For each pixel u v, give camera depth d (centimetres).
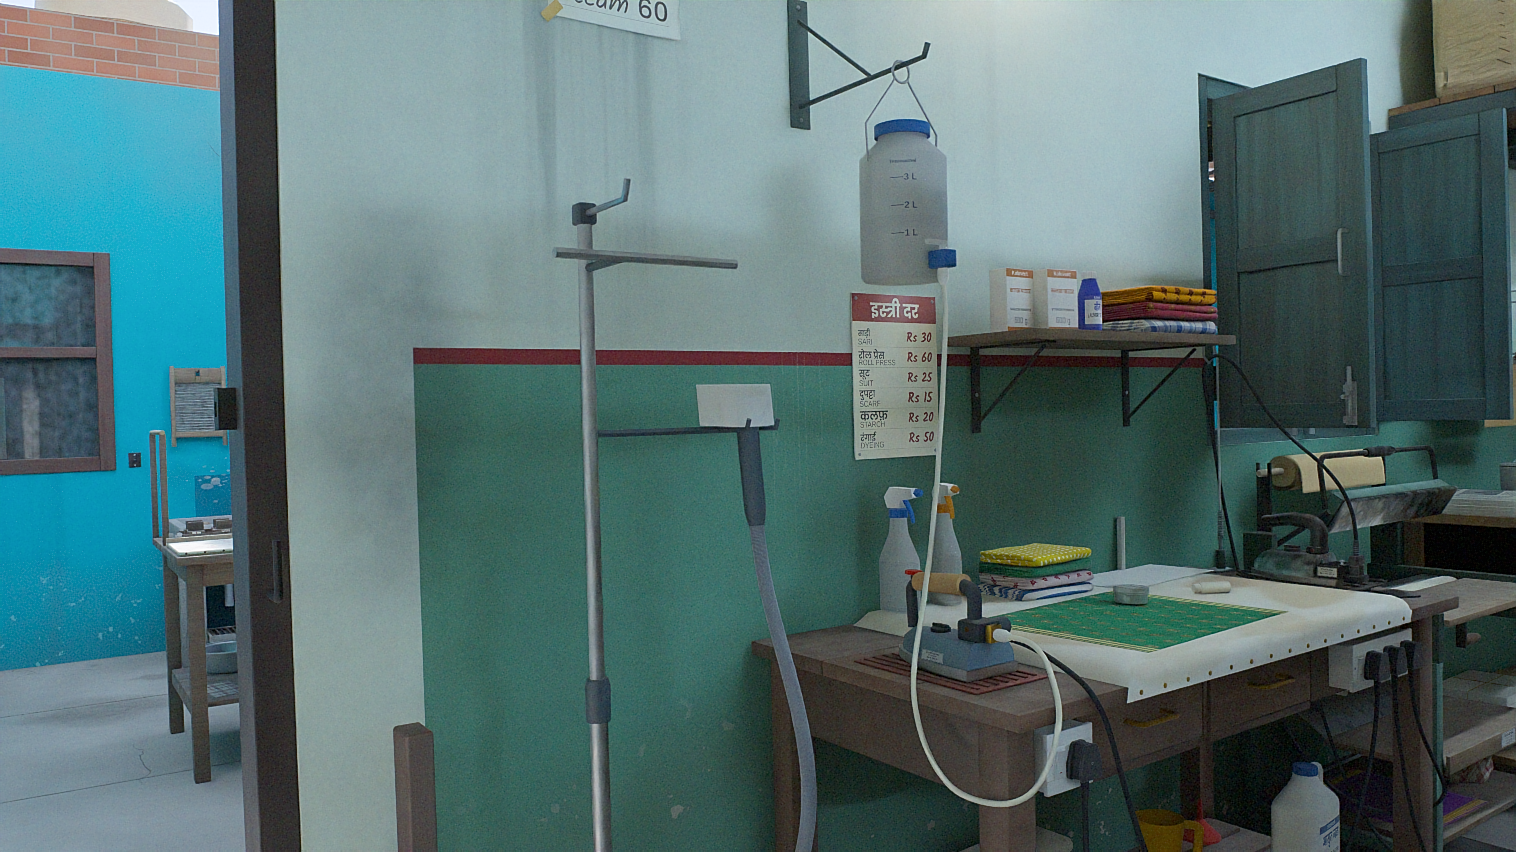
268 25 150.0
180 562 360.0
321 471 153.1
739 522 193.3
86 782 367.9
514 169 169.6
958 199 224.3
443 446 163.0
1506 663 378.1
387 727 158.1
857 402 208.1
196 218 595.2
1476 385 295.6
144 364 580.7
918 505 217.7
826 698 181.3
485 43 166.9
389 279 158.6
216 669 414.8
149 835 318.8
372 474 157.1
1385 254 314.0
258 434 149.3
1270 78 291.8
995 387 230.3
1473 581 284.5
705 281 189.4
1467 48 312.9
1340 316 250.7
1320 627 183.2
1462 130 295.5
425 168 161.6
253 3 148.9
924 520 218.6
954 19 224.0
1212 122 276.2
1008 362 232.6
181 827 325.0
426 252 161.7
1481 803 261.6
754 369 195.2
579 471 175.7
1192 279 270.7
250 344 148.7
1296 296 259.7
